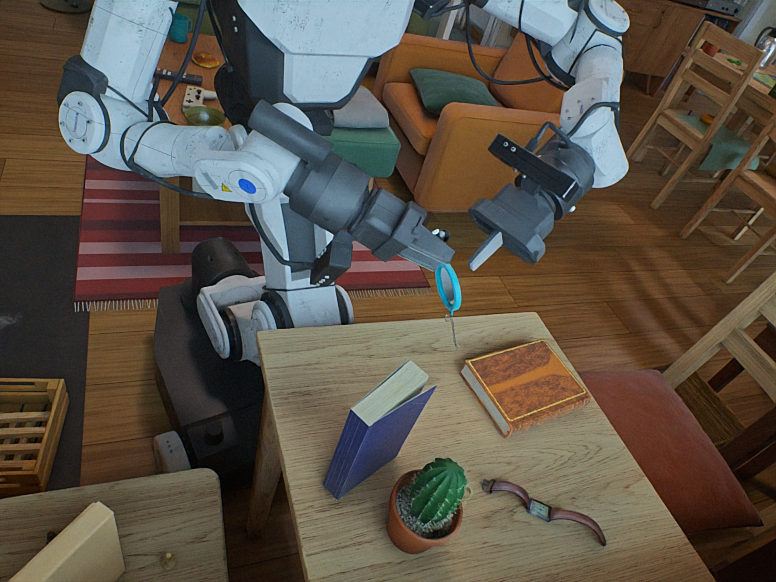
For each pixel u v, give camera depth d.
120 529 0.825
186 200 1.943
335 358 0.858
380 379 0.851
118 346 1.595
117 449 1.373
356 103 2.191
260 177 0.606
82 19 3.132
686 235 3.026
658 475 1.024
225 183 0.636
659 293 2.558
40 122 2.299
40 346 1.526
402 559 0.657
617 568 0.719
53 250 1.797
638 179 3.487
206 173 0.632
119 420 1.430
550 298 2.309
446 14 3.353
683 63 2.987
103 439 1.383
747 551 1.630
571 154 0.723
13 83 2.465
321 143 0.606
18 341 1.520
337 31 0.759
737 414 2.073
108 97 0.706
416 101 2.404
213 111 1.745
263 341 0.846
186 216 1.880
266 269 1.075
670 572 0.734
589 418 0.903
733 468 1.455
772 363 1.144
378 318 1.957
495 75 2.640
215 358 1.446
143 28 0.667
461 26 4.960
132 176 2.181
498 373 0.878
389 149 2.223
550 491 0.780
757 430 1.368
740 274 2.905
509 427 0.816
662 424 1.115
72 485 1.281
